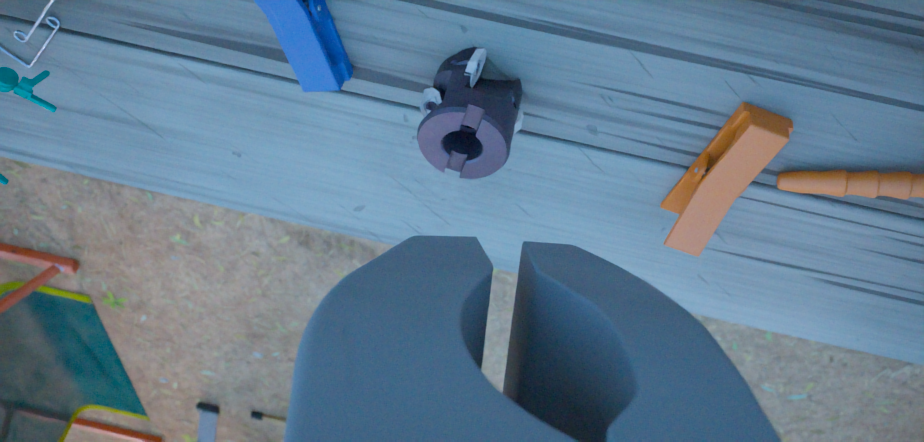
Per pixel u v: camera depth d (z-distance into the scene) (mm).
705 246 438
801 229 413
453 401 100
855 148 365
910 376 1963
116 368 2864
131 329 2601
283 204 483
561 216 442
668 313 129
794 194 396
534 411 153
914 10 307
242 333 2470
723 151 377
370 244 1969
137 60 411
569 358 139
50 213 2142
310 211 483
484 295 143
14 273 2453
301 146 438
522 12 342
